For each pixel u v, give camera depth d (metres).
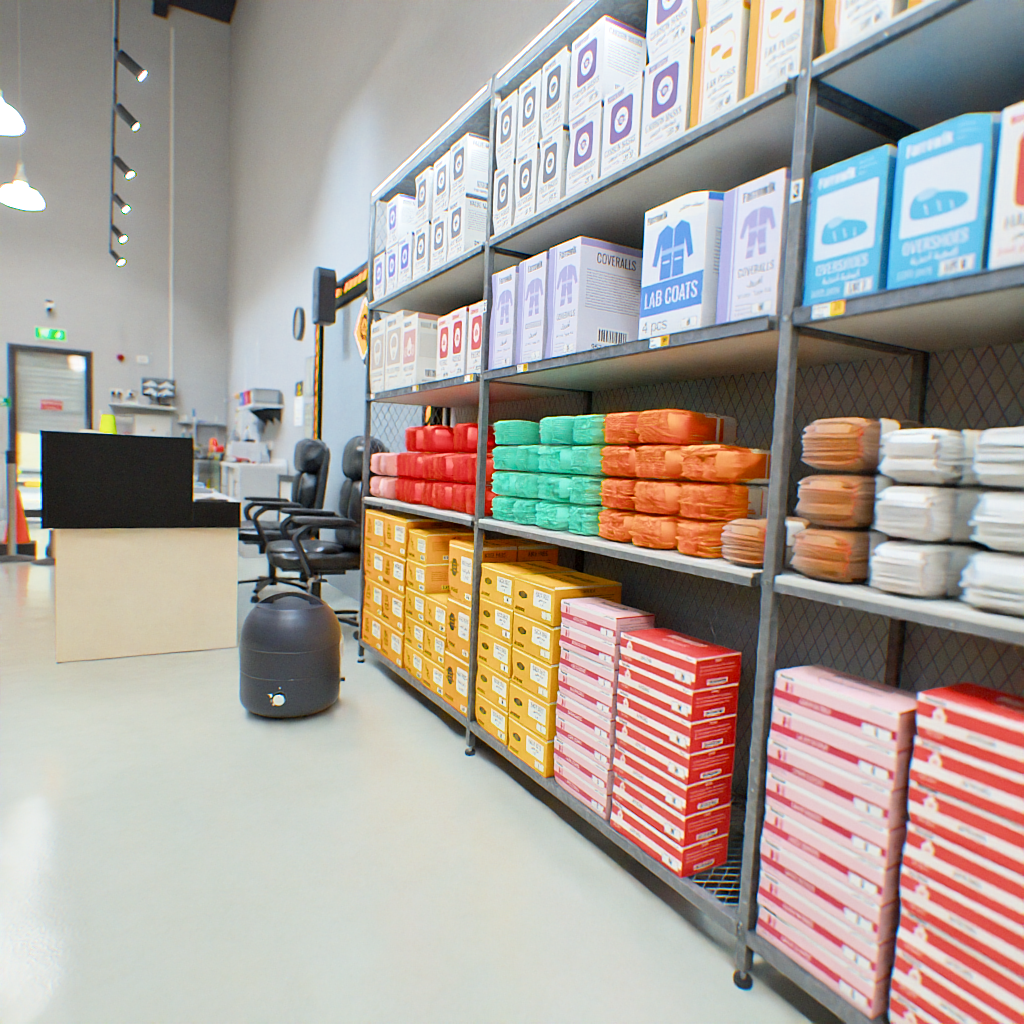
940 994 1.061
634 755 1.658
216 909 1.539
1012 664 1.377
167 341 9.931
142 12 9.433
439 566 2.785
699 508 1.507
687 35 1.508
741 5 1.382
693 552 1.520
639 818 1.643
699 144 1.505
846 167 1.193
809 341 1.420
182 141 9.804
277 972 1.359
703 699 1.514
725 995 1.349
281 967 1.373
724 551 1.435
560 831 1.929
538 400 2.883
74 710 2.660
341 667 3.348
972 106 1.307
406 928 1.503
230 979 1.336
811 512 1.253
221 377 10.327
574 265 1.872
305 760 2.310
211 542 3.510
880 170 1.141
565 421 1.987
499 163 2.229
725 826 1.583
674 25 1.543
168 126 9.703
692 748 1.507
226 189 10.137
